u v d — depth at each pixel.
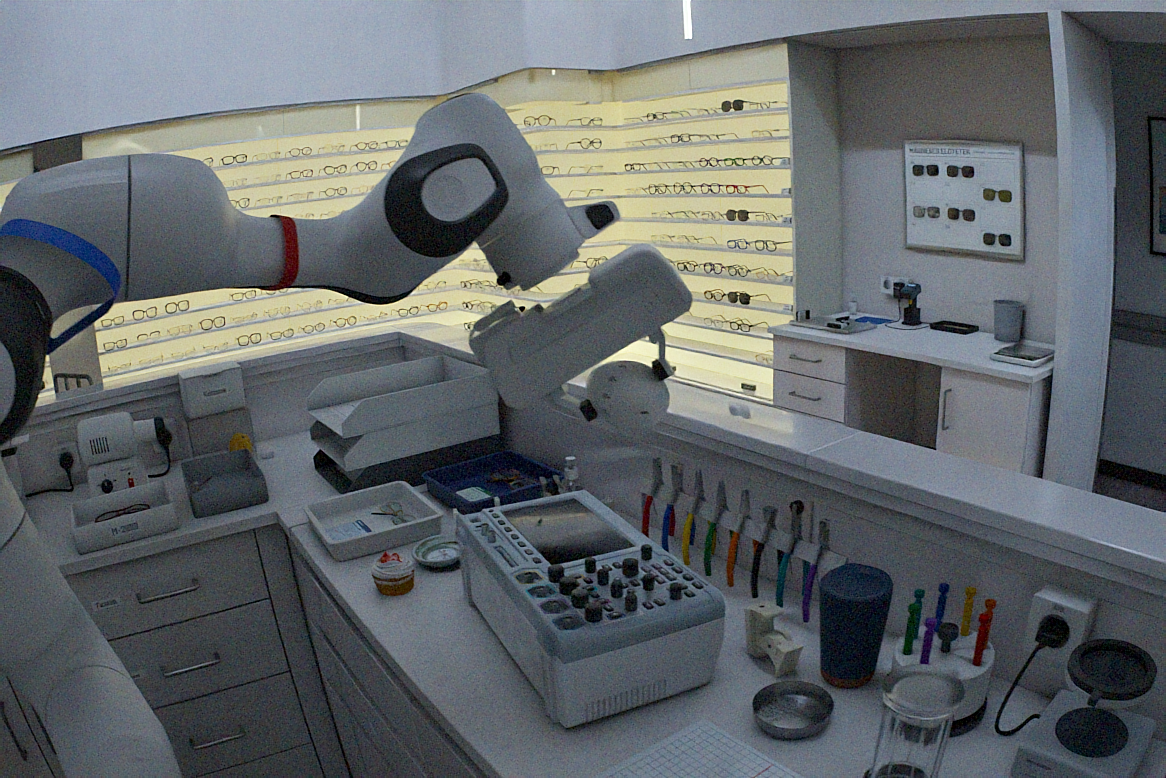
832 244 3.305
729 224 3.426
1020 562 0.799
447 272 4.697
